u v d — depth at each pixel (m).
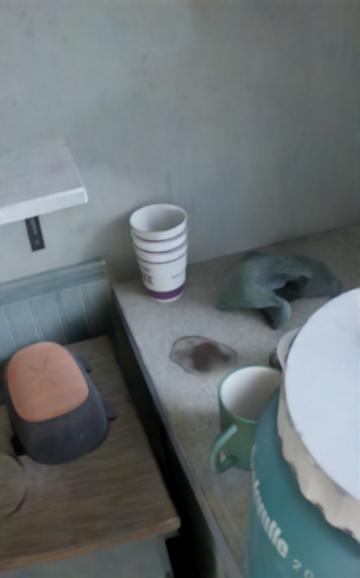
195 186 0.842
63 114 0.701
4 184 0.601
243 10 0.697
